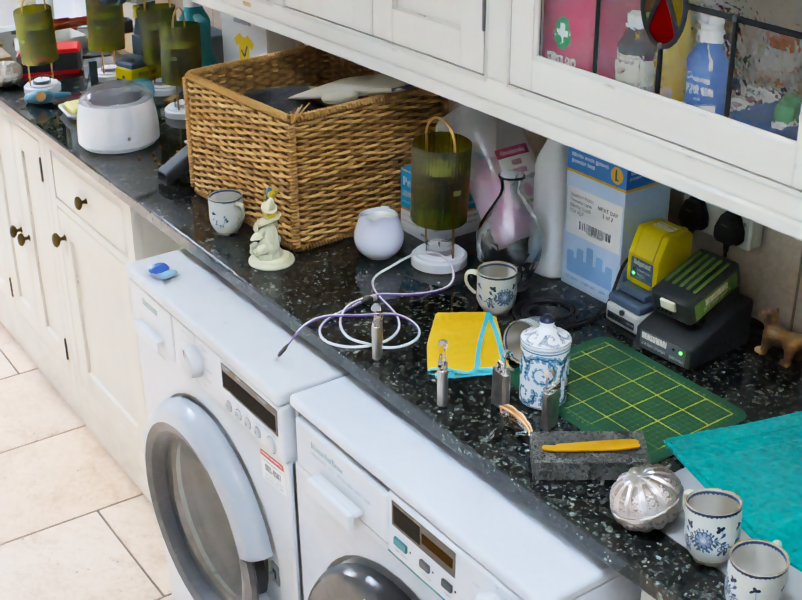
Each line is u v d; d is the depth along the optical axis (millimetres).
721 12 1421
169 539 2367
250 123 2166
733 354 1808
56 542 2844
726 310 1788
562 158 1959
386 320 1918
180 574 2355
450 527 1522
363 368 1783
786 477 1502
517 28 1731
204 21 2924
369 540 1734
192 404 2143
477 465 1587
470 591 1517
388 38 2016
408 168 2195
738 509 1317
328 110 2077
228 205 2194
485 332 1866
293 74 2477
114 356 2938
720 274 1757
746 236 1846
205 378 2066
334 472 1757
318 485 1766
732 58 1426
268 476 1966
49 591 2679
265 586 2105
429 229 2176
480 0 1785
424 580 1613
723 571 1343
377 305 1758
